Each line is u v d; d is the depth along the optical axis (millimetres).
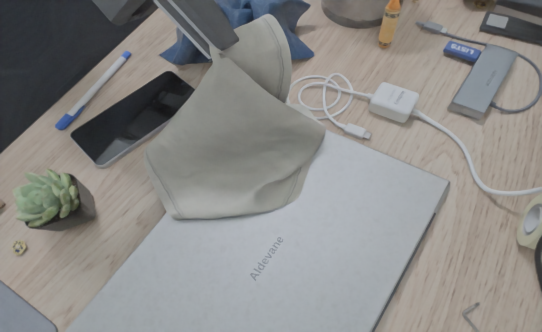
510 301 330
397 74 462
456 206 375
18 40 425
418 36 490
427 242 360
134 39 528
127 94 480
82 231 393
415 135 419
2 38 411
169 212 362
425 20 504
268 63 297
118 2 250
